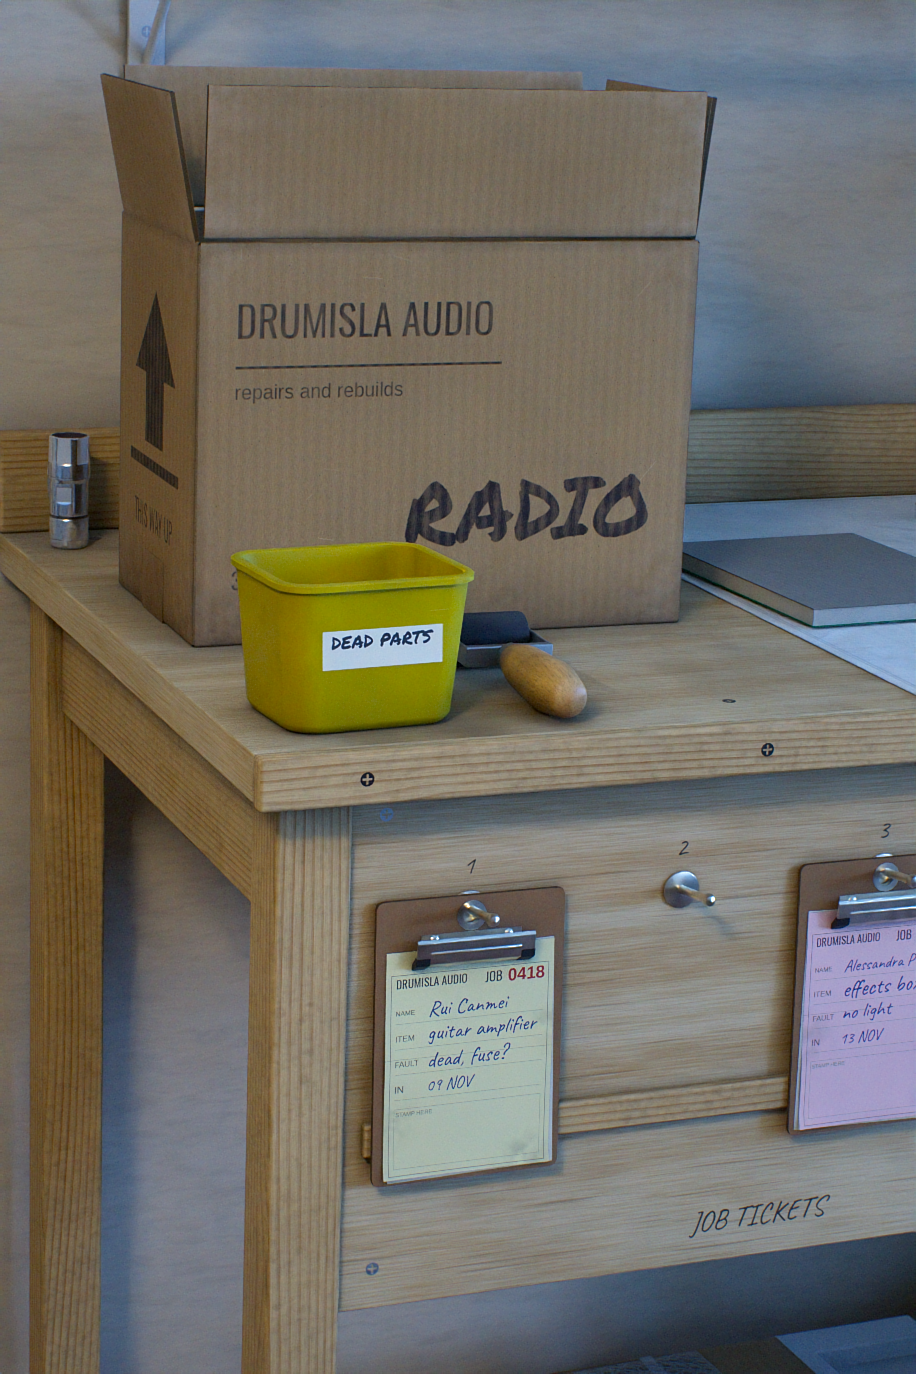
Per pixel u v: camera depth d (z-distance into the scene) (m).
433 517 1.850
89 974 2.169
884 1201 1.851
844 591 1.962
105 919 2.255
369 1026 1.694
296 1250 1.705
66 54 2.088
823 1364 2.386
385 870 1.674
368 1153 1.705
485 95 1.791
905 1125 1.843
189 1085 2.313
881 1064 1.813
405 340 1.817
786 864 1.767
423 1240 1.740
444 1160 1.719
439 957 1.682
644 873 1.734
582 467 1.877
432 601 1.641
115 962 2.266
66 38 2.086
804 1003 1.784
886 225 2.350
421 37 2.177
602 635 1.887
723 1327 2.547
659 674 1.797
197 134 1.927
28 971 2.242
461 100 1.786
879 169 2.336
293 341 1.792
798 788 1.757
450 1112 1.714
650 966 1.750
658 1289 2.514
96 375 2.151
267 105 1.748
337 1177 1.703
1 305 2.114
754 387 2.343
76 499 2.064
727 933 1.764
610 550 1.898
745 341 2.330
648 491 1.897
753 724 1.696
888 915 1.784
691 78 2.261
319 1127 1.691
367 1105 1.705
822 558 2.059
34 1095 2.205
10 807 2.206
